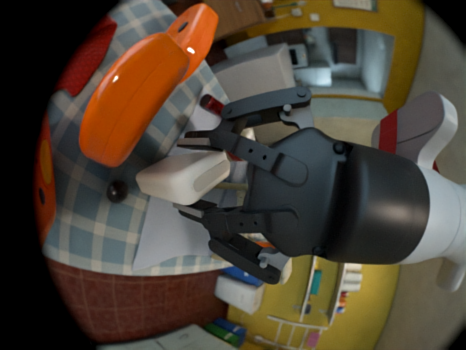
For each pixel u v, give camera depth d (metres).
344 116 1.375
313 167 0.072
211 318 1.231
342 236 0.051
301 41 1.930
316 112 1.513
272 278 0.080
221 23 0.530
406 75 0.775
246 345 1.114
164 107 0.131
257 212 0.076
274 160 0.070
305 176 0.065
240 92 0.884
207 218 0.088
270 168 0.071
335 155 0.068
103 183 0.071
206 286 1.258
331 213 0.069
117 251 0.080
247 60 0.665
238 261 0.086
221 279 1.436
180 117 0.161
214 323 1.220
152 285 0.646
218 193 0.268
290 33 1.782
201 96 0.187
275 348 1.090
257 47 1.811
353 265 1.206
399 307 0.765
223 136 0.080
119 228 0.088
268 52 0.656
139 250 0.108
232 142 0.079
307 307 1.197
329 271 1.447
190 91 0.164
